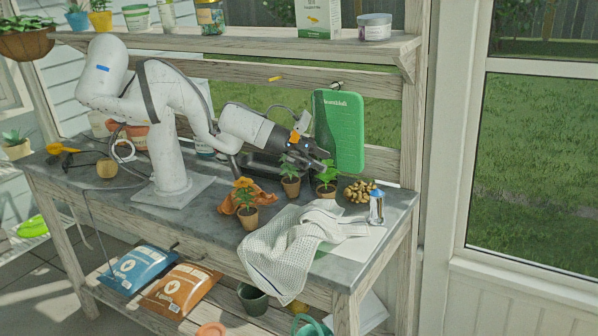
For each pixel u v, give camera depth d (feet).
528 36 23.698
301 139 3.770
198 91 3.312
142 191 4.534
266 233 3.647
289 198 4.229
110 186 4.781
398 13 27.109
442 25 3.598
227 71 4.887
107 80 3.081
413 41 3.331
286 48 3.676
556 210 8.653
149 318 5.969
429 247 4.675
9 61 7.810
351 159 4.264
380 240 3.516
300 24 3.716
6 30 5.385
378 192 3.600
